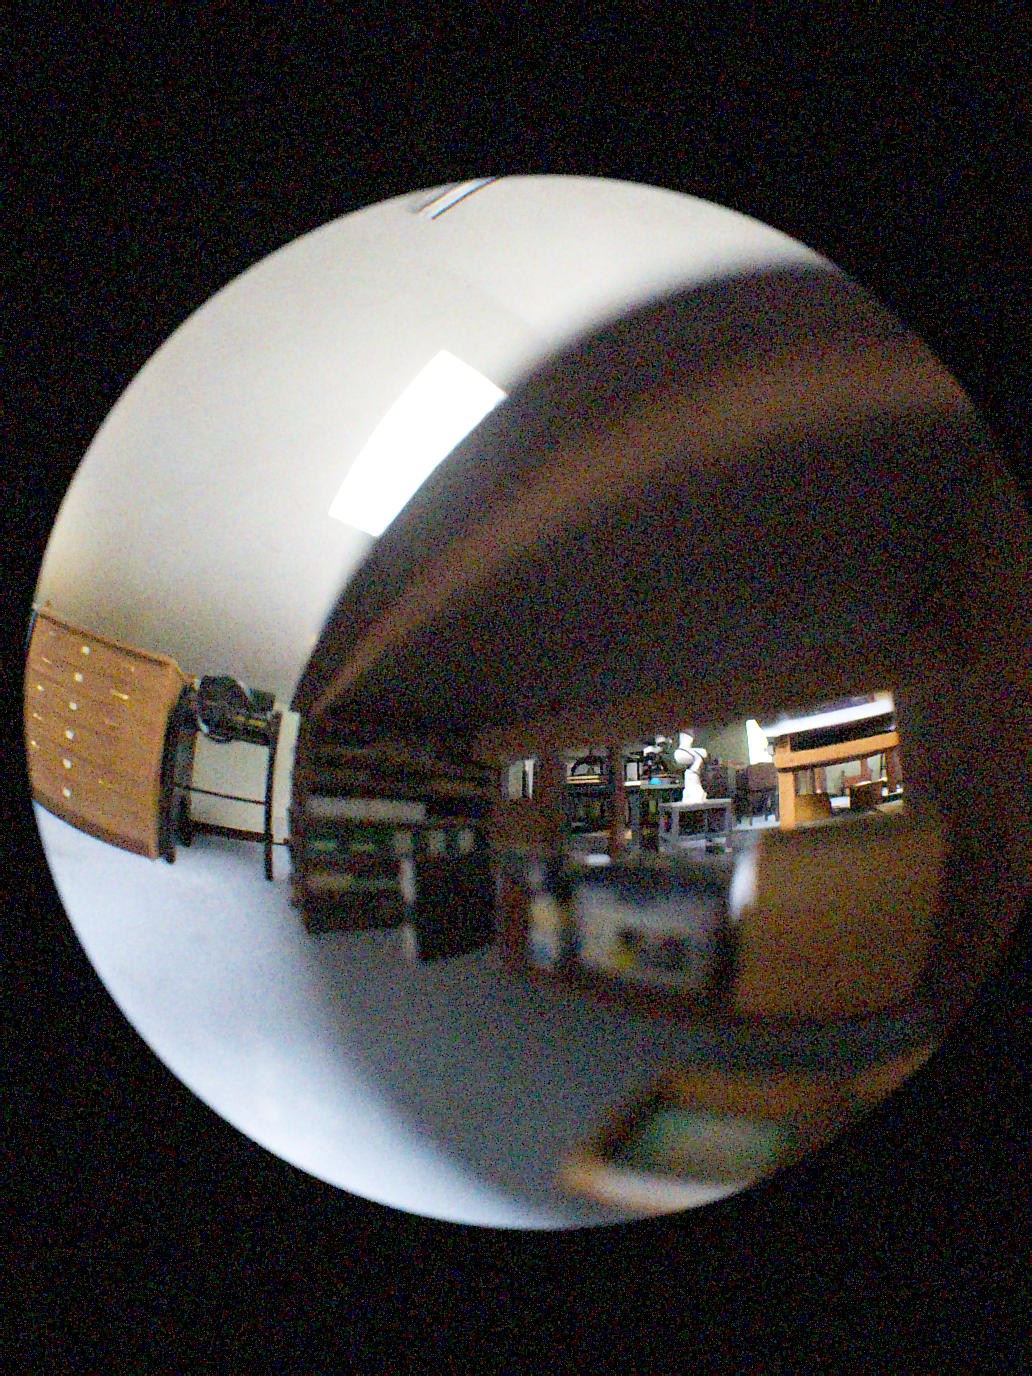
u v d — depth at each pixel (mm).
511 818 746
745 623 482
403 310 553
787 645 541
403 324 622
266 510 985
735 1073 195
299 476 973
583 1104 204
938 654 240
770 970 320
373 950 664
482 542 278
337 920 718
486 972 657
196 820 1103
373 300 434
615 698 913
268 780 1071
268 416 651
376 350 683
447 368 1036
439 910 750
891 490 147
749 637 527
